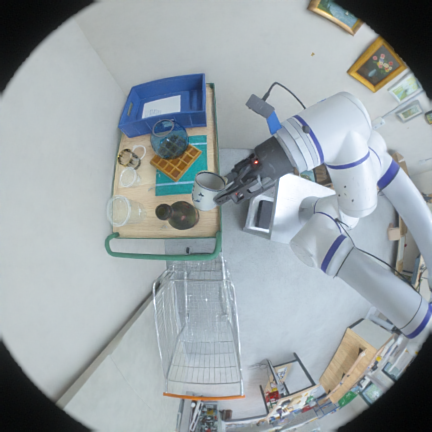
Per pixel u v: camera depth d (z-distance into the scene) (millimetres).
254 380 1346
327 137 147
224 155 1471
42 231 223
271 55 367
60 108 204
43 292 180
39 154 185
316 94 553
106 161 553
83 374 142
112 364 283
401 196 128
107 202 587
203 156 572
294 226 684
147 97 575
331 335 1372
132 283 748
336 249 341
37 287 163
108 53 244
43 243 223
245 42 314
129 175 575
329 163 191
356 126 114
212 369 1366
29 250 165
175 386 730
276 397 1119
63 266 293
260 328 1398
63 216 318
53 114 186
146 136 582
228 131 1146
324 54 246
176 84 524
